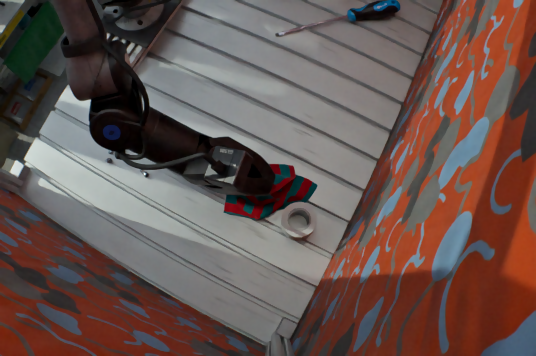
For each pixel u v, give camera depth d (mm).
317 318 525
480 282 146
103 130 525
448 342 145
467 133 263
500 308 120
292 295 719
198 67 822
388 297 267
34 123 1620
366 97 802
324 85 808
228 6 855
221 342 541
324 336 411
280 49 828
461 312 149
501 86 225
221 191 657
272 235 744
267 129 789
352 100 801
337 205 755
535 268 110
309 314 625
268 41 841
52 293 330
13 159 1585
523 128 168
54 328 256
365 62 819
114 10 794
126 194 765
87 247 704
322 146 780
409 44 829
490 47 285
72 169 778
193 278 729
